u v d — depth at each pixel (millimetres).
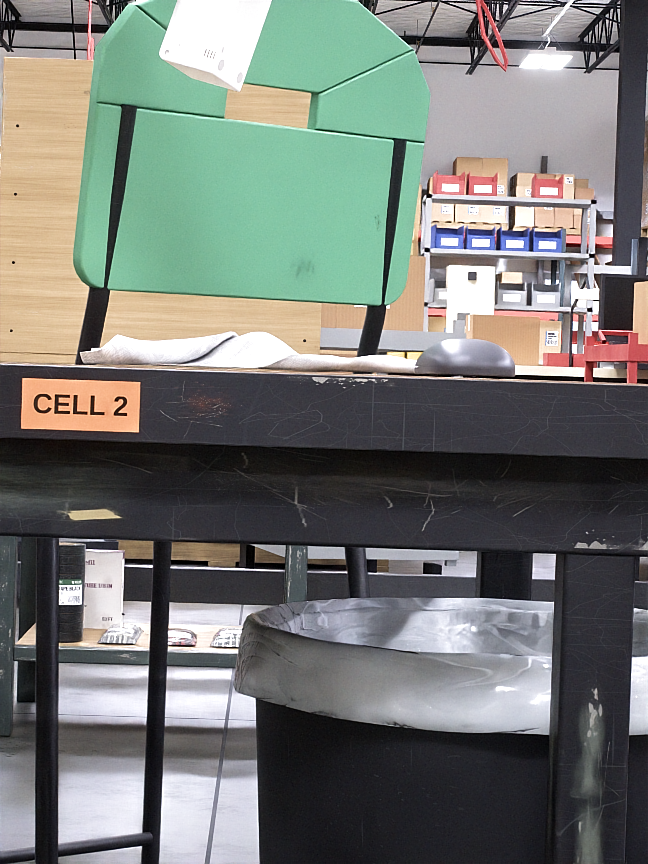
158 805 2617
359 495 1355
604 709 1364
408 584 5636
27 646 4235
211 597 5625
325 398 1315
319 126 2160
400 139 2223
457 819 1481
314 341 4215
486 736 1473
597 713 1364
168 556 2582
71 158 4195
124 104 2012
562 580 1366
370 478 1354
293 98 4202
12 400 1310
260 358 1640
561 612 1366
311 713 1537
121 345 1600
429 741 1482
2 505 1350
